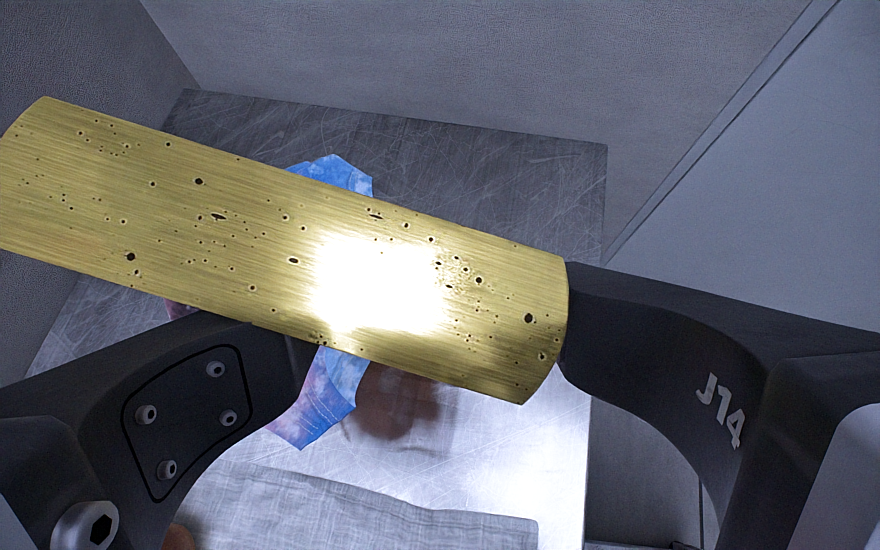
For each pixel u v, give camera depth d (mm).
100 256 72
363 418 310
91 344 338
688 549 876
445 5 329
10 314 319
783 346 52
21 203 72
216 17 381
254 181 75
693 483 1000
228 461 301
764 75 331
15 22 290
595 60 347
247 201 74
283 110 423
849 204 449
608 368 77
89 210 73
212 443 71
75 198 73
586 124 413
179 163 74
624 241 604
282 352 80
